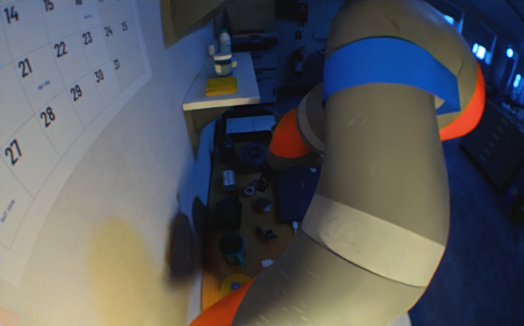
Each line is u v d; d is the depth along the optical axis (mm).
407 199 105
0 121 70
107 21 196
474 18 2006
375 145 120
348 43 134
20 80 85
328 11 2475
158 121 407
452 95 113
